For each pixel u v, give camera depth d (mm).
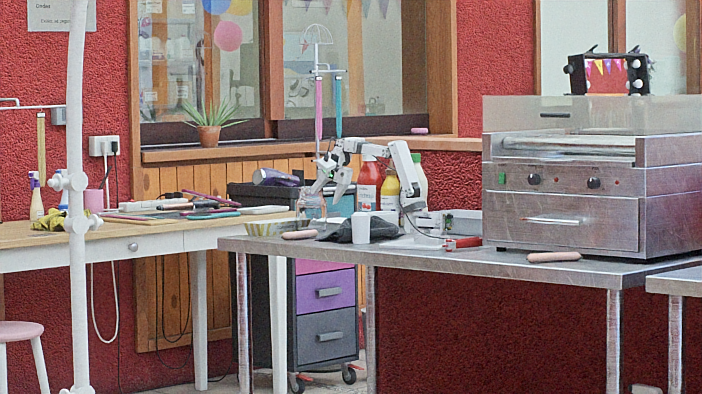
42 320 6230
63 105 5888
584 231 3652
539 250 3869
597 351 4206
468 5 7991
